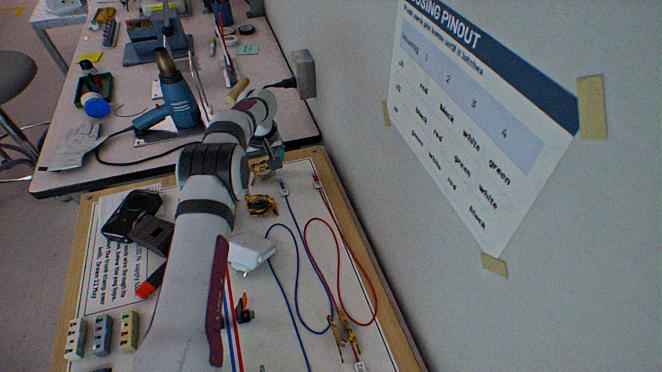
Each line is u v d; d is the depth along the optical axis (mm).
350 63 656
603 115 216
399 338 641
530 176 289
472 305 437
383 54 507
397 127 522
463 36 326
